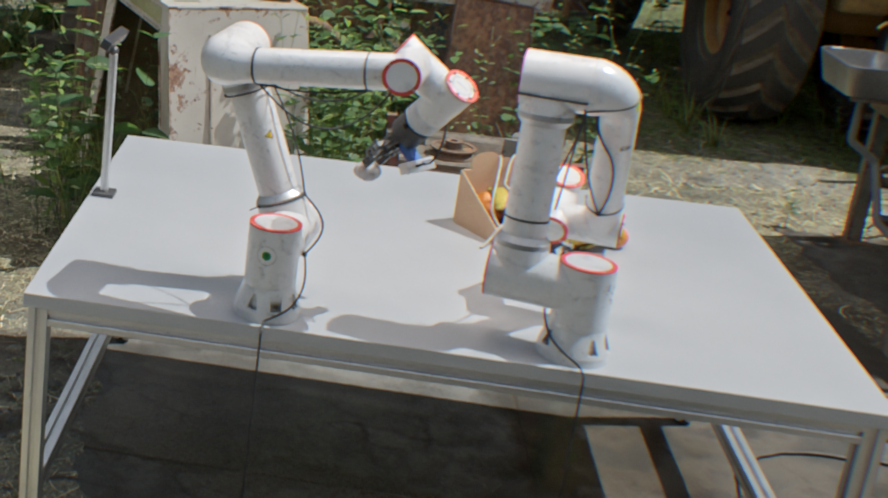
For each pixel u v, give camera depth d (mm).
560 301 2759
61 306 2949
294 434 3832
